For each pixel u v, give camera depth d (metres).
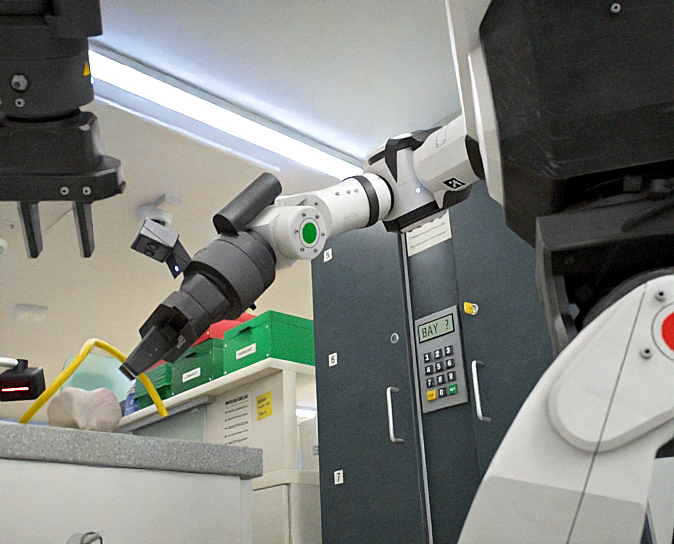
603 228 0.549
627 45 0.551
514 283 1.760
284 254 0.932
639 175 0.558
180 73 2.476
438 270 1.972
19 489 0.652
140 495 0.724
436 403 1.863
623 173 0.572
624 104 0.543
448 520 1.765
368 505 1.932
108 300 4.227
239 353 2.452
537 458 0.484
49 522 0.659
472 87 0.673
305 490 2.224
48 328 4.583
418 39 2.388
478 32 0.615
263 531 2.206
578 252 0.609
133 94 2.563
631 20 0.554
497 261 1.812
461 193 1.099
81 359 0.704
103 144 2.825
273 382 2.336
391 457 1.913
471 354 1.804
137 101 2.599
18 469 0.656
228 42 2.353
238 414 2.429
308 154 2.847
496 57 0.595
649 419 0.470
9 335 4.658
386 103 2.687
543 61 0.561
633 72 0.546
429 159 1.063
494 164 0.626
